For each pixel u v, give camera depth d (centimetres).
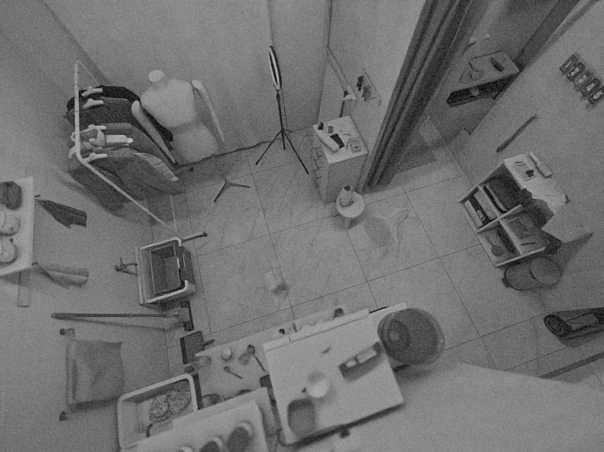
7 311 128.0
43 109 192.0
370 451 81.0
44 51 193.4
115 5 176.0
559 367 245.6
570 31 185.7
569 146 206.7
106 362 166.9
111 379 167.3
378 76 185.4
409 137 225.5
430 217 300.8
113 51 198.7
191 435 102.8
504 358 249.2
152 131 211.6
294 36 238.8
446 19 133.4
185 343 259.1
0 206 140.0
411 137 223.7
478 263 281.2
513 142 249.5
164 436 102.9
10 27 176.6
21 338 130.6
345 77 238.5
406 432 85.0
